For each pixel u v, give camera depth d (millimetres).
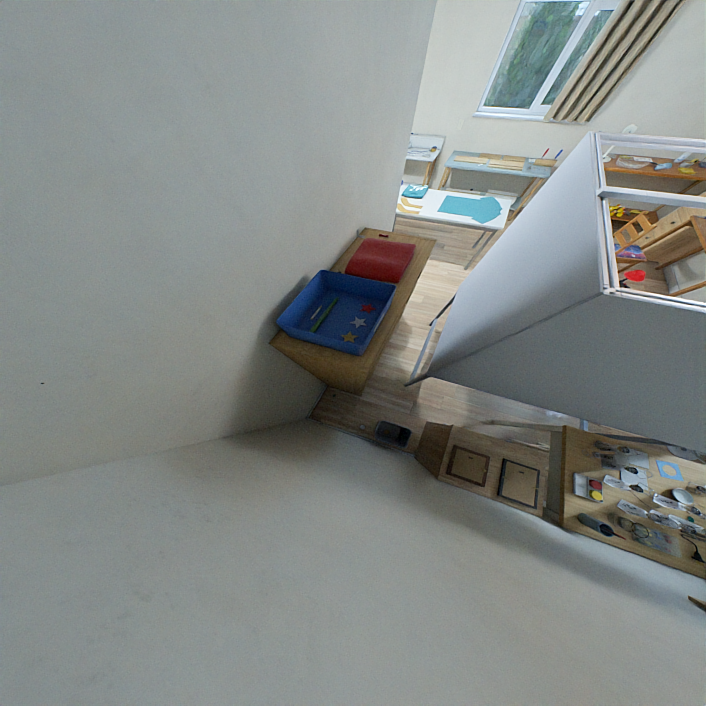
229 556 288
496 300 824
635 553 960
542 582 478
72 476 340
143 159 262
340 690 191
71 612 185
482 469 1159
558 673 274
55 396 290
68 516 271
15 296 224
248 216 433
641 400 741
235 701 165
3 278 213
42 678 147
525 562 547
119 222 269
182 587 232
